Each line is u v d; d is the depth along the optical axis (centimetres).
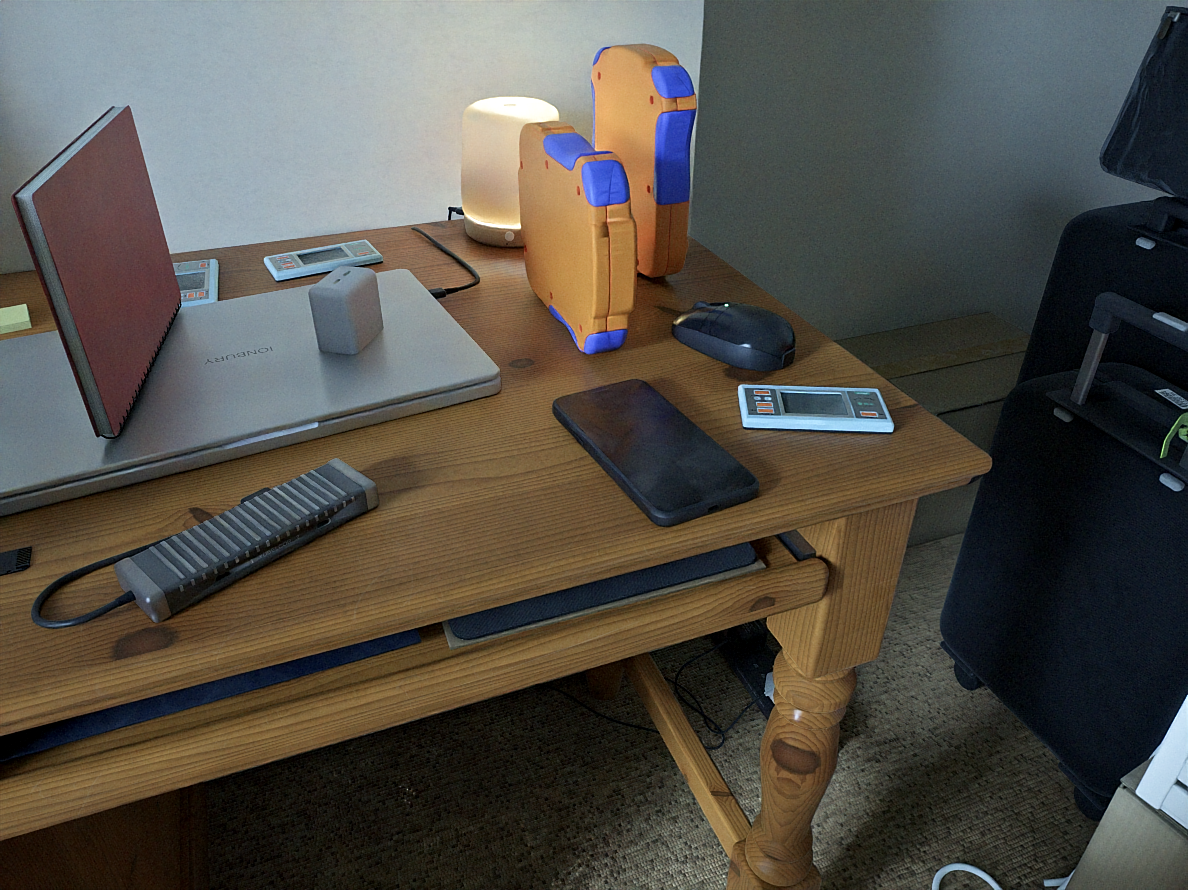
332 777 124.7
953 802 121.8
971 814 120.3
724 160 147.6
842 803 121.6
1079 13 158.4
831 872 113.3
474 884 111.7
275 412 58.1
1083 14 158.8
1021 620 119.5
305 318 70.0
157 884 91.7
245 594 46.4
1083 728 113.1
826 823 119.1
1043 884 112.1
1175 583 96.7
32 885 59.8
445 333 67.9
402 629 47.5
